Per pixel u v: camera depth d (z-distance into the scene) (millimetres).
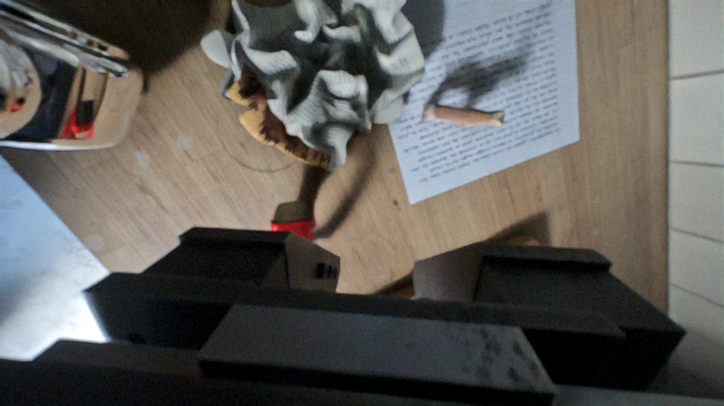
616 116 285
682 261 351
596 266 50
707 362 380
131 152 206
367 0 193
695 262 337
